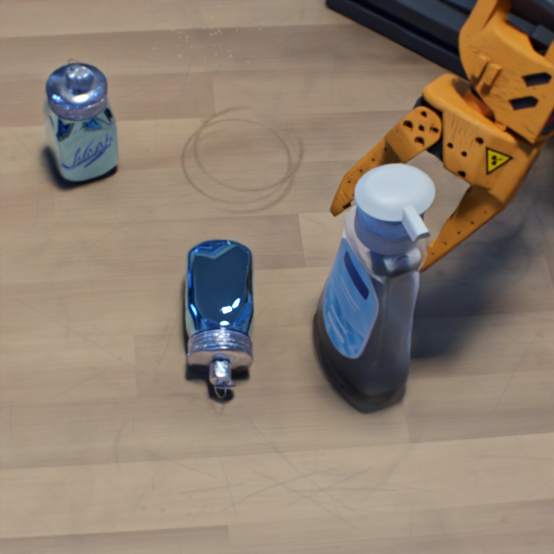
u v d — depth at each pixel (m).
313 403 0.769
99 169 0.839
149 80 0.900
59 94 0.790
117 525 0.719
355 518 0.730
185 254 0.822
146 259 0.818
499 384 0.783
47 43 0.914
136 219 0.834
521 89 0.633
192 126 0.879
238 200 0.847
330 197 0.853
